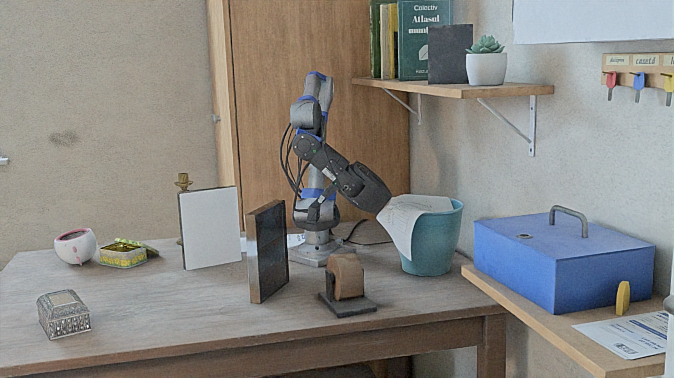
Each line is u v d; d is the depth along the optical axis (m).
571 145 1.274
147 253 1.874
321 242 1.759
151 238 3.285
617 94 1.127
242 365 1.350
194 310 1.438
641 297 1.034
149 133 3.185
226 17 1.984
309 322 1.352
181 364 1.319
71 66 3.048
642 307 1.010
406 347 1.429
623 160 1.125
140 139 3.181
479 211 1.707
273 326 1.339
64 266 1.781
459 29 1.460
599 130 1.184
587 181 1.232
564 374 1.366
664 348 0.869
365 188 1.625
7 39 2.965
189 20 3.128
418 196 1.673
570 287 0.989
